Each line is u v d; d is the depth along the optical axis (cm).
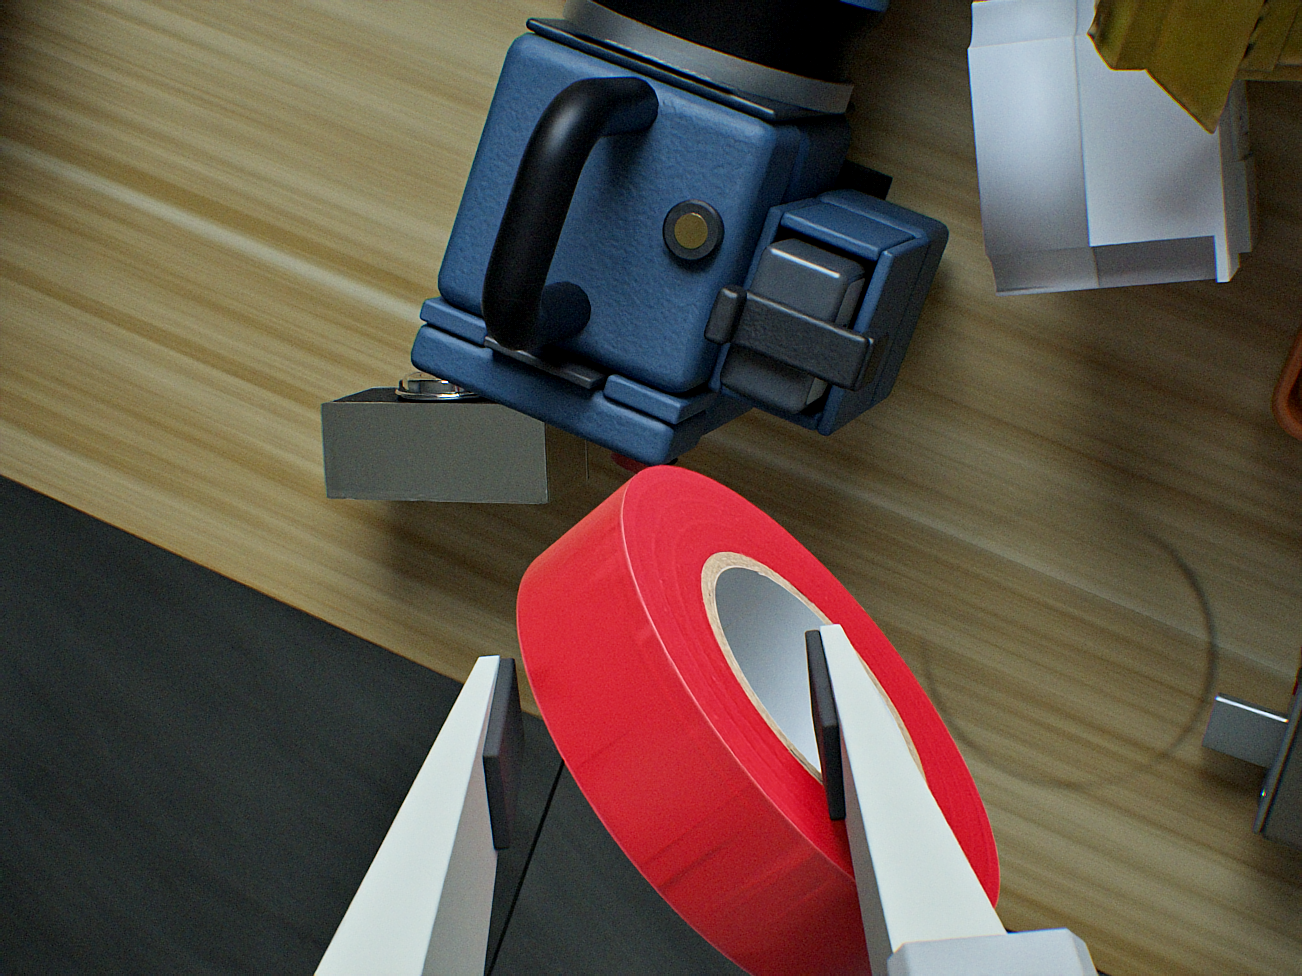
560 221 41.2
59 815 169.6
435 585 56.7
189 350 57.6
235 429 57.6
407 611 57.1
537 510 55.5
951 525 52.4
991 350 51.4
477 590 56.4
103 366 58.5
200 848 166.3
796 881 27.3
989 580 52.4
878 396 49.7
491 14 53.6
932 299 51.6
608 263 45.0
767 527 32.9
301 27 55.1
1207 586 50.9
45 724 168.5
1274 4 36.3
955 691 53.1
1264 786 48.7
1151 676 51.6
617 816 27.5
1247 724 49.5
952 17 50.3
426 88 54.4
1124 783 52.3
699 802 27.2
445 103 54.3
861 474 52.9
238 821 164.9
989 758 53.2
